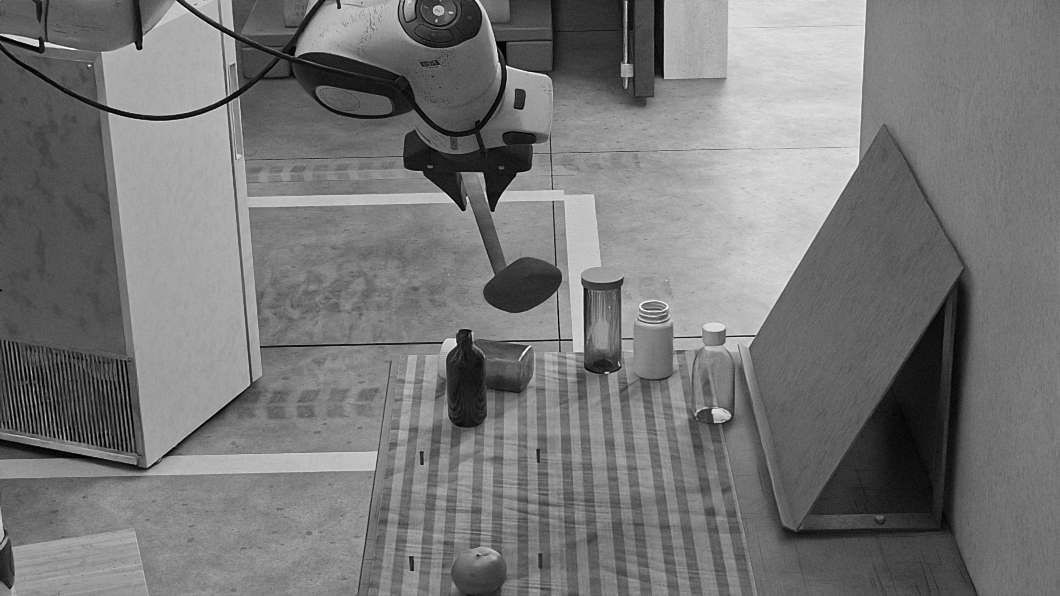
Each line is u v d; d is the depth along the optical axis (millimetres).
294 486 3784
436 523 2028
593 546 1978
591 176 5385
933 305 1893
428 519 2036
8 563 1961
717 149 5573
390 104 1723
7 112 3638
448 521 2031
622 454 2159
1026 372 1679
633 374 2347
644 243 4916
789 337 2256
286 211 5185
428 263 4825
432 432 2219
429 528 2019
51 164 3644
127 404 3788
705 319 4474
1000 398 1776
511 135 1795
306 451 3918
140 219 3692
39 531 3645
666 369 2329
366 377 4230
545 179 5371
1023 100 1669
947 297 1919
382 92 1704
